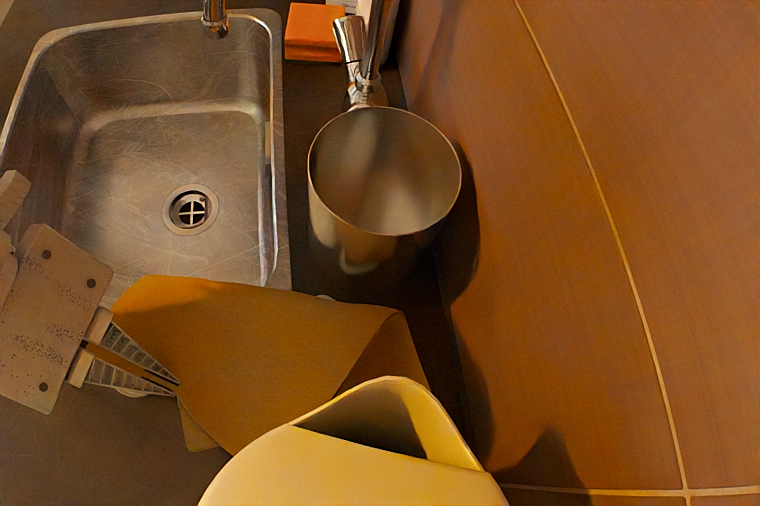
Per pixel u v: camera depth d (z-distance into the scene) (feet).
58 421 1.142
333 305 1.294
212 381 1.195
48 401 0.818
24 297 0.787
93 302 0.928
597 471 0.734
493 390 1.187
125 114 2.267
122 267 1.934
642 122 0.598
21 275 0.783
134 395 1.203
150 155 2.200
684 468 0.531
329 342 1.208
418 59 1.640
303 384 1.149
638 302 0.644
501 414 1.142
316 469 0.571
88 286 0.916
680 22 0.496
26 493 1.023
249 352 1.225
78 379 0.900
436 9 1.398
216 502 0.535
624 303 0.669
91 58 1.938
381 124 1.324
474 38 1.139
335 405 0.645
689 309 0.536
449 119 1.380
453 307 1.469
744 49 0.409
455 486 0.592
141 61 2.043
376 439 0.809
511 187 1.024
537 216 0.921
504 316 1.103
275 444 0.582
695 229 0.520
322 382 1.145
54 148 1.892
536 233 0.930
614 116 0.657
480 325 1.256
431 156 1.348
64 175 1.994
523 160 0.958
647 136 0.592
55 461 1.090
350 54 1.591
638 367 0.638
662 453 0.577
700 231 0.512
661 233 0.582
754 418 0.424
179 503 1.124
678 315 0.556
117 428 1.176
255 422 1.092
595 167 0.719
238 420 1.099
